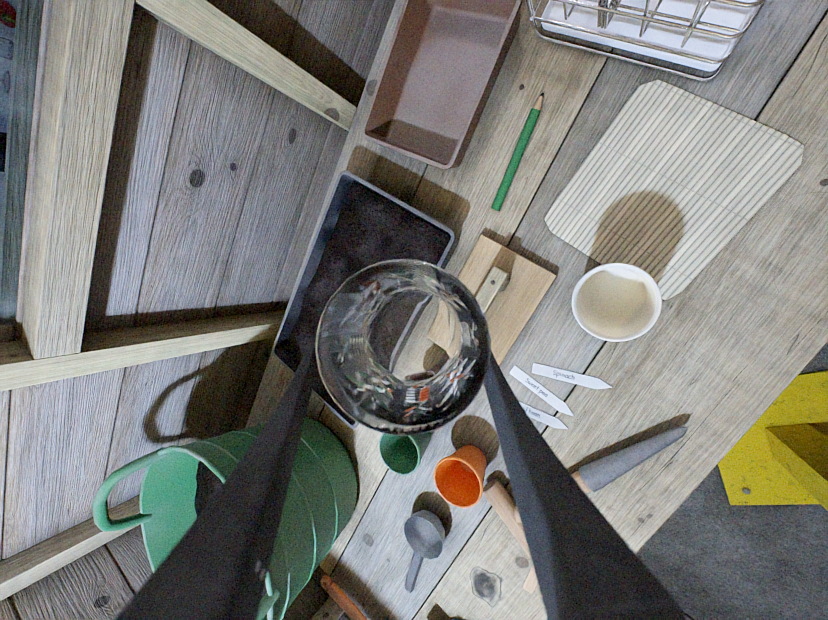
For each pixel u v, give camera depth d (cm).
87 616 53.0
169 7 32.5
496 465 51.0
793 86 33.5
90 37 29.4
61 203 33.5
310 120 56.4
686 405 39.7
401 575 60.7
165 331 52.1
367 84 55.9
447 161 50.4
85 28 28.9
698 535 110.9
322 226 55.7
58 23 29.1
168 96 39.6
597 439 44.4
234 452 48.7
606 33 37.0
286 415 12.6
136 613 7.5
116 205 40.8
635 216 40.4
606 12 34.2
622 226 41.0
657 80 38.3
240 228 56.1
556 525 10.1
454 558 55.6
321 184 65.4
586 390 44.5
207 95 42.7
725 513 107.2
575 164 43.0
